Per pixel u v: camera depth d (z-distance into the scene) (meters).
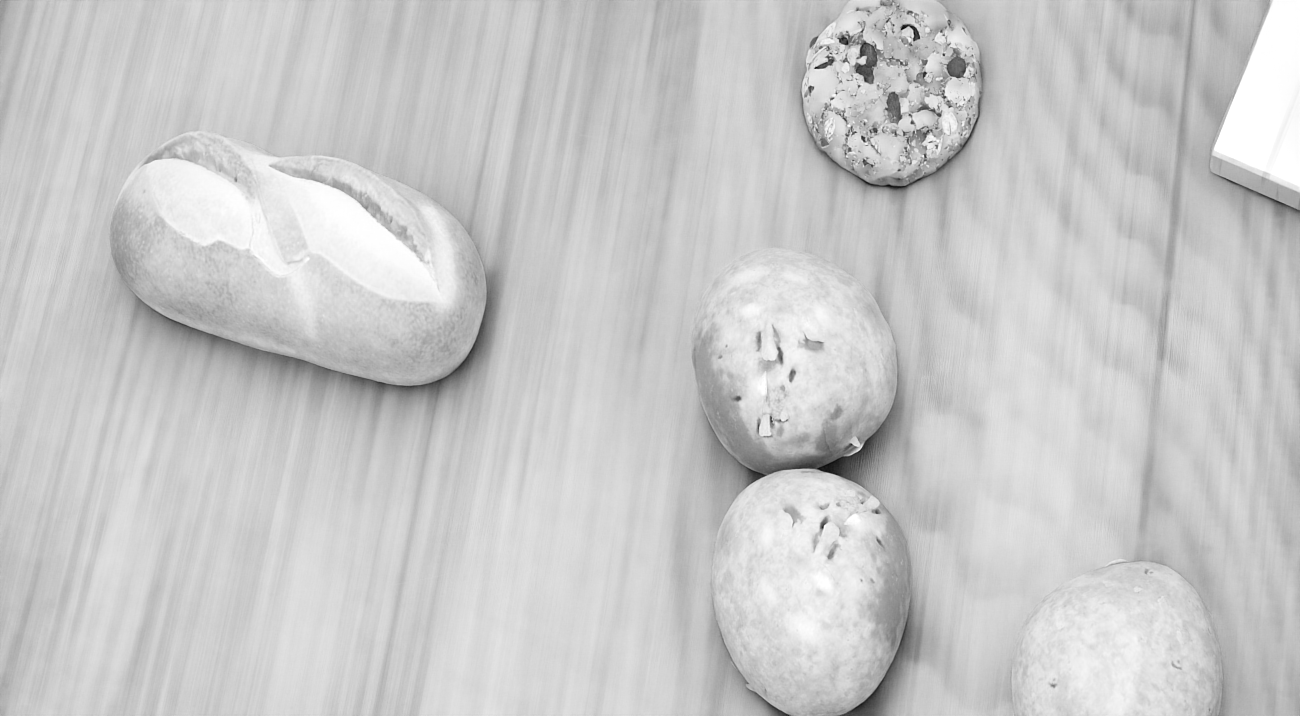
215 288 1.184
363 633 1.158
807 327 1.111
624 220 1.209
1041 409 1.146
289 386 1.205
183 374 1.216
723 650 1.130
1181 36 1.198
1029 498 1.133
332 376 1.204
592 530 1.158
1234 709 1.088
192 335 1.222
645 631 1.138
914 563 1.131
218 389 1.210
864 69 1.200
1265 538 1.111
